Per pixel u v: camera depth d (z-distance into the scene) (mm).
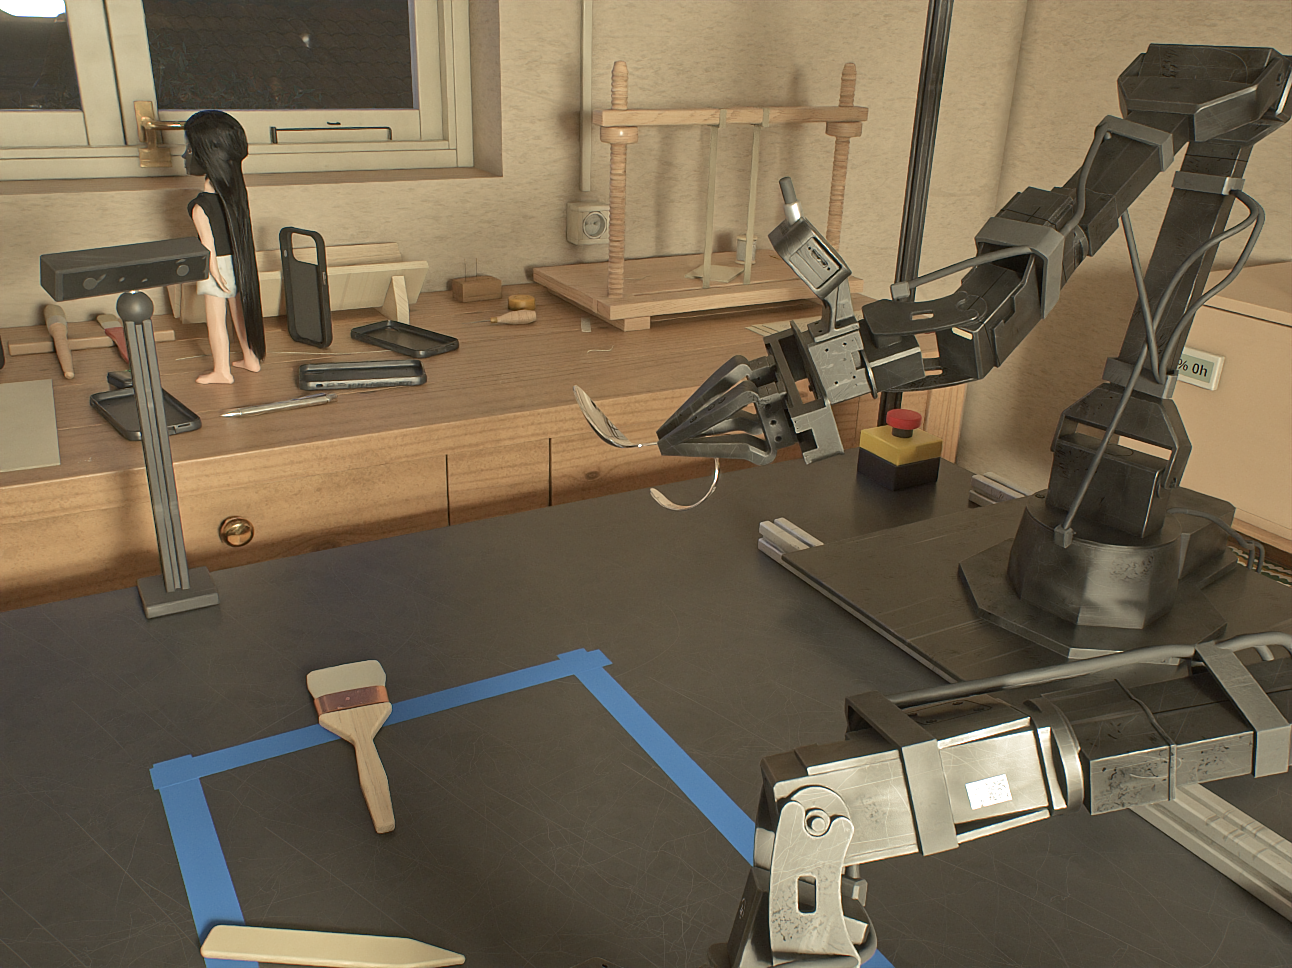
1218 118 785
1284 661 467
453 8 1860
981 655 891
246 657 921
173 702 860
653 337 1654
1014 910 688
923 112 1263
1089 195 760
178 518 974
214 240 1326
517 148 1863
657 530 1171
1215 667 457
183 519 1214
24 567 1152
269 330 1619
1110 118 798
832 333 714
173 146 1730
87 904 669
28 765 786
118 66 1685
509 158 1862
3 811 742
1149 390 893
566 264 1983
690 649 954
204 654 924
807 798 427
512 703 872
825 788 427
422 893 684
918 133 1280
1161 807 761
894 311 728
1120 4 2102
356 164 1872
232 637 949
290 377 1422
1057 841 747
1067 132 2248
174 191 1633
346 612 994
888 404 1396
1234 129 854
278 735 825
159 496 959
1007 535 1102
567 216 1945
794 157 2140
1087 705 457
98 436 1212
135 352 909
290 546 1285
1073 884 710
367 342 1572
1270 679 458
